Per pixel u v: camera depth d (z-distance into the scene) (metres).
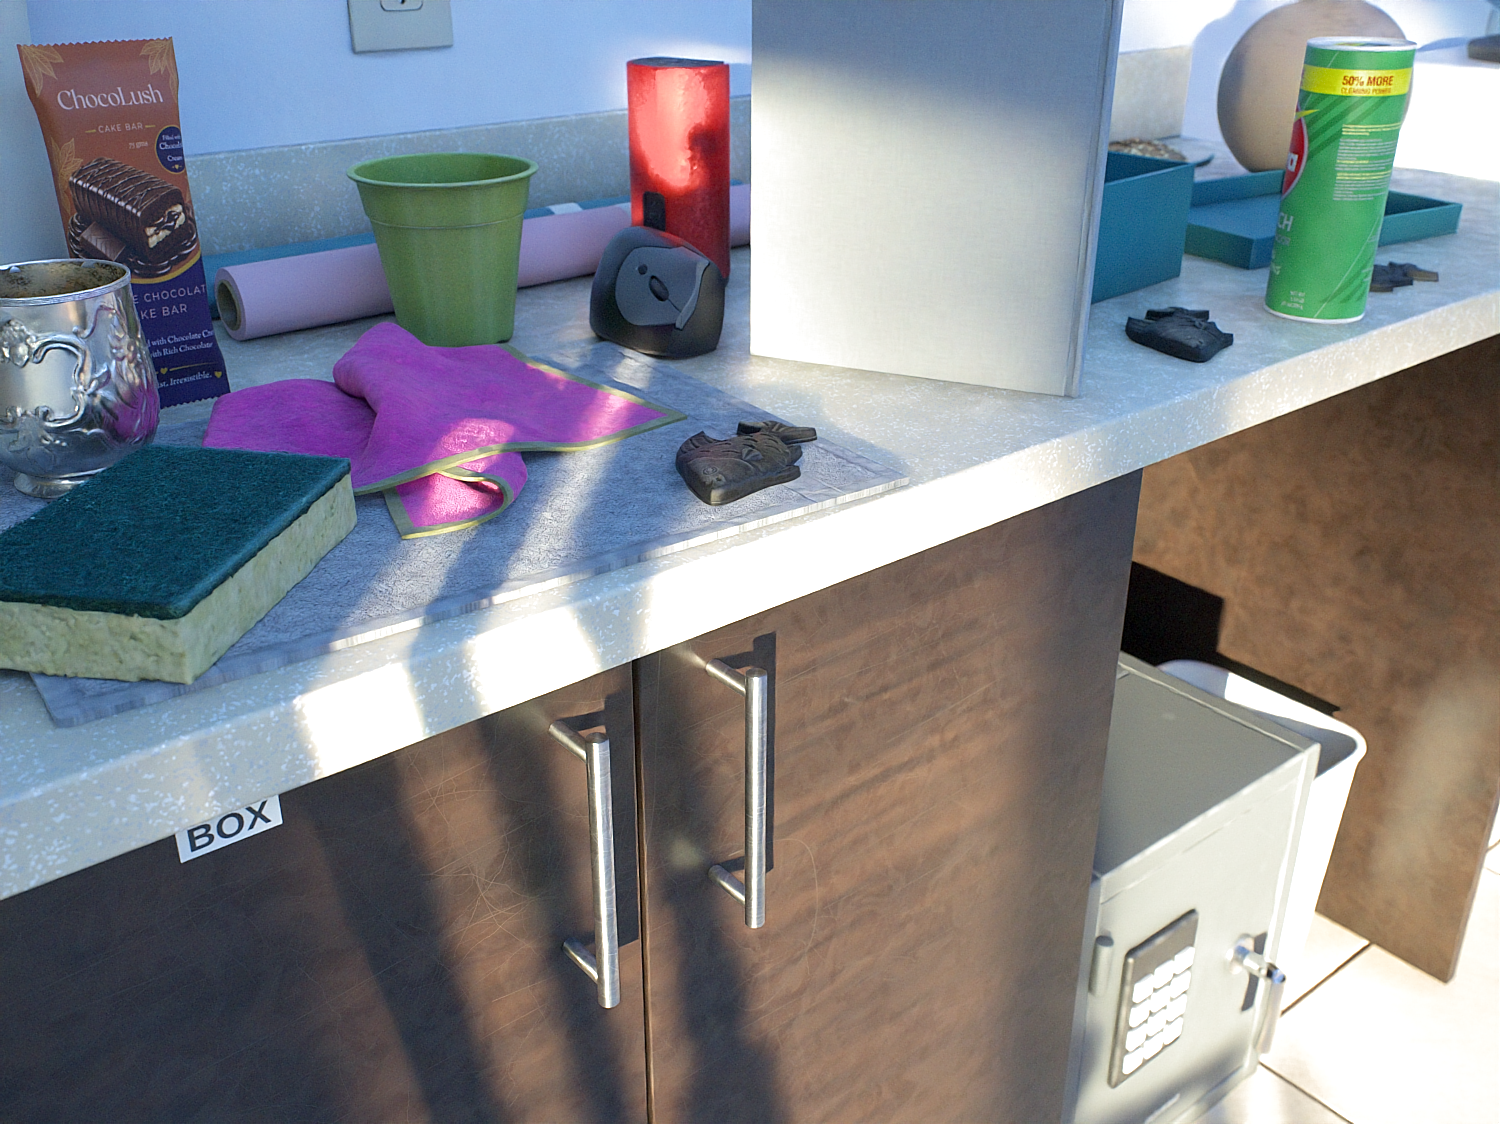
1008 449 0.773
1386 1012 1.659
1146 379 0.881
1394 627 1.624
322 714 0.546
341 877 0.626
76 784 0.493
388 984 0.664
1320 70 0.936
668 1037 0.807
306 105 1.052
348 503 0.658
